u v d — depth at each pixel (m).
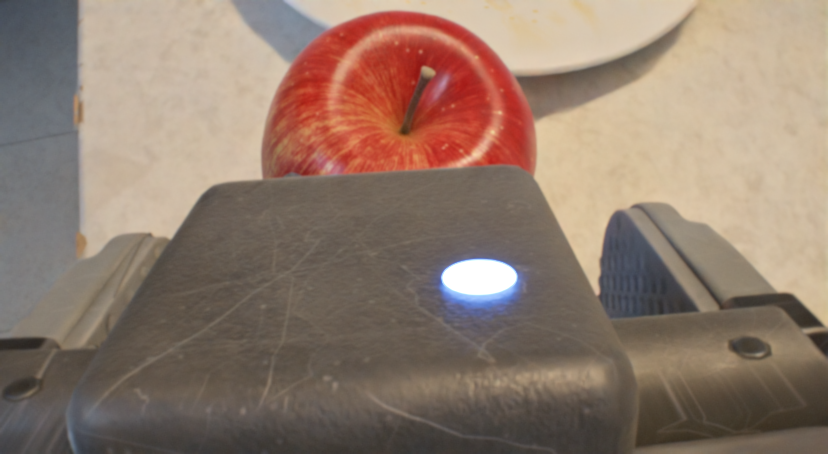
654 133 0.251
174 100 0.243
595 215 0.236
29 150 1.065
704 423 0.066
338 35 0.177
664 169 0.245
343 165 0.163
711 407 0.067
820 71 0.270
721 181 0.245
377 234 0.054
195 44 0.253
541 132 0.248
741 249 0.234
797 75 0.268
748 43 0.272
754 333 0.078
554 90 0.255
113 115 0.239
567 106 0.253
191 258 0.051
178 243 0.054
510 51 0.239
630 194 0.240
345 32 0.177
